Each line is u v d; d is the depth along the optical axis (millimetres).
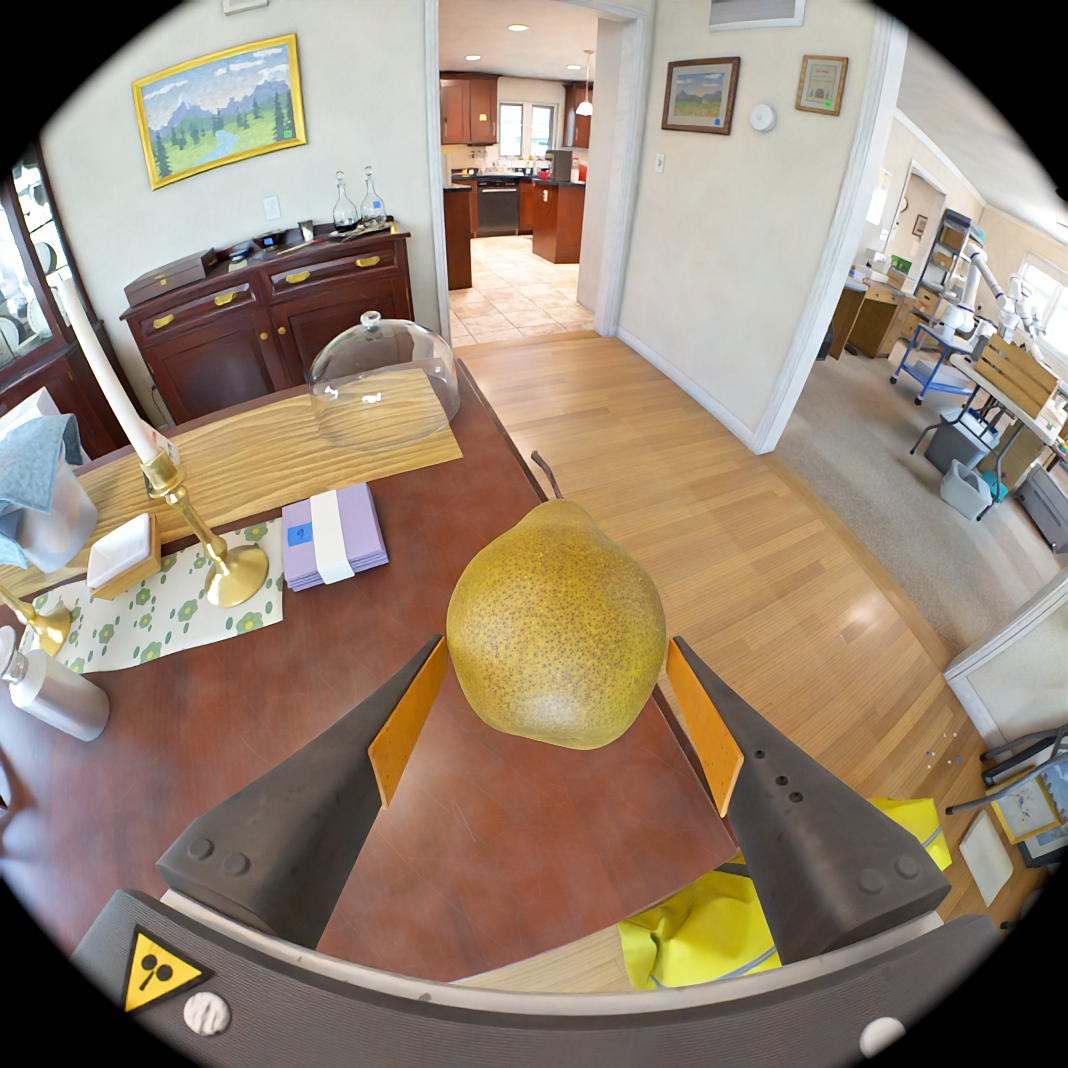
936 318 3389
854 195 918
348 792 68
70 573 427
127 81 596
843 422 2185
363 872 264
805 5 557
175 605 416
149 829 245
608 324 2613
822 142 909
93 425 1300
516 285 3427
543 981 617
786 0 584
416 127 1370
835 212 1017
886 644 1191
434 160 1520
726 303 1733
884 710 1028
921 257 3050
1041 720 659
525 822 303
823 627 1251
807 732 1013
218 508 526
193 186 1132
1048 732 568
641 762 338
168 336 1263
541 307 3032
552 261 4027
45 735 269
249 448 619
